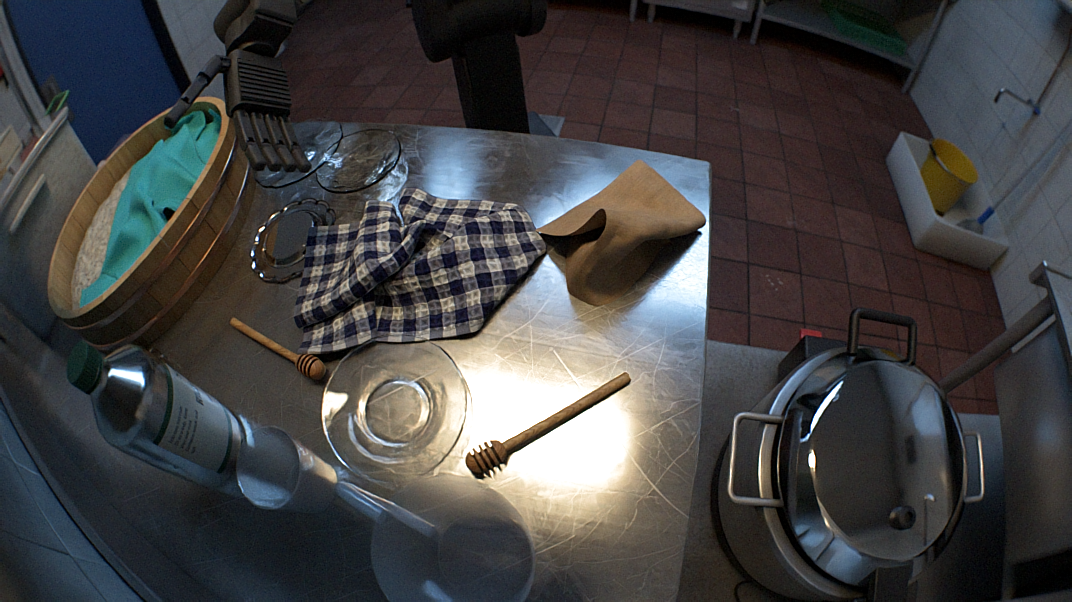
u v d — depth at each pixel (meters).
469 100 0.818
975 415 1.017
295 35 2.614
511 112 0.871
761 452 0.582
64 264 0.361
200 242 0.418
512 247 0.465
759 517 0.541
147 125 0.488
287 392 0.386
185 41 1.583
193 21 1.577
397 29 2.510
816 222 1.704
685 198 0.514
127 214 0.424
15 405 0.223
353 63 2.284
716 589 0.658
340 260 0.467
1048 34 1.021
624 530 0.342
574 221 0.475
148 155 0.493
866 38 2.258
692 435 0.387
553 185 0.538
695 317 0.451
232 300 0.437
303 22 2.745
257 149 0.348
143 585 0.176
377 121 1.956
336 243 0.479
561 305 0.452
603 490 0.360
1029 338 1.292
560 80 2.138
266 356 0.404
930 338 1.433
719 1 2.291
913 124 2.223
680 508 0.352
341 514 0.330
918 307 1.506
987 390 1.309
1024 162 1.364
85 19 0.841
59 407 0.315
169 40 1.456
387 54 2.320
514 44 0.770
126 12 1.109
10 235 0.256
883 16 2.546
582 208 0.512
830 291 1.529
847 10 2.622
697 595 0.653
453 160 0.559
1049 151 1.176
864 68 2.544
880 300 1.517
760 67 2.346
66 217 0.394
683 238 0.503
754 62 2.373
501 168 0.552
